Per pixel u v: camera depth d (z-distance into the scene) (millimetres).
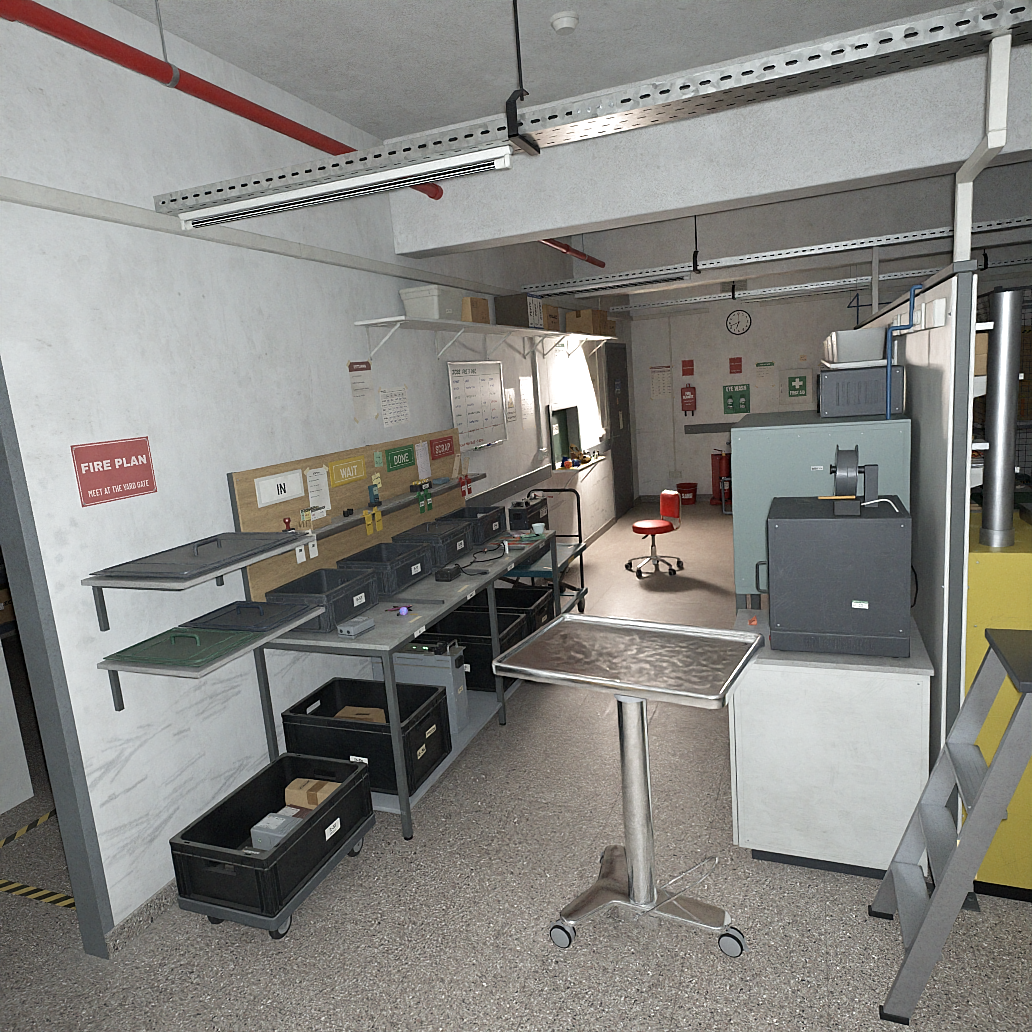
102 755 2450
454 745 3436
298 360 3395
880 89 3208
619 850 2632
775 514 2515
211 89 2481
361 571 3322
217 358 2933
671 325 9500
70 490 2351
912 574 2948
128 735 2542
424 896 2633
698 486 9777
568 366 7178
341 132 3727
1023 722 1768
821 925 2353
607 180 3690
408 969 2311
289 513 3227
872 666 2373
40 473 2261
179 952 2469
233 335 3016
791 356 9057
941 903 1905
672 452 9814
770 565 2479
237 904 2424
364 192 2318
